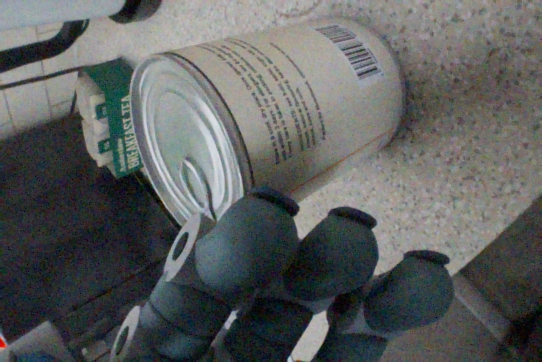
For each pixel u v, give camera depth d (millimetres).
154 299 110
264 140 123
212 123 125
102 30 456
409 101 184
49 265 403
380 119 170
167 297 107
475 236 182
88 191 487
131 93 162
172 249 122
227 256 91
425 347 1002
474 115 159
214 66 124
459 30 148
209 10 276
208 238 98
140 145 180
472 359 994
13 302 361
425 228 206
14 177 472
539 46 123
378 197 226
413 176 200
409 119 188
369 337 121
